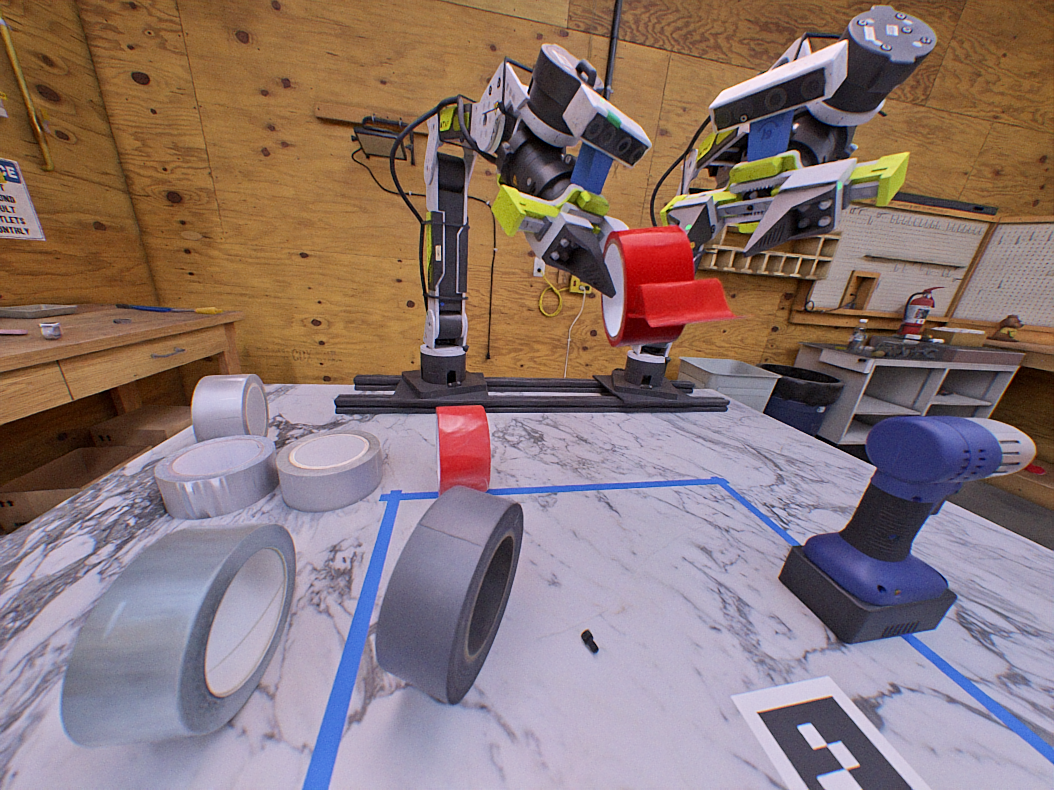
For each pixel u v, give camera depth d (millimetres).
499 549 275
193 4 1510
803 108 322
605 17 1750
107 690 157
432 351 653
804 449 645
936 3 1963
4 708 205
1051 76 2210
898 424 265
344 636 259
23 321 1128
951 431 245
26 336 969
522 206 262
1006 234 2413
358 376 747
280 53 1608
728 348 2539
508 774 195
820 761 212
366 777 190
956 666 276
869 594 275
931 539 425
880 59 249
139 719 161
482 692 232
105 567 297
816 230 265
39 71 1339
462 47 1703
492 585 273
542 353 2326
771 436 691
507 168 340
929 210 2300
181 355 1339
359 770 192
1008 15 2043
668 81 1890
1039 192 2489
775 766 208
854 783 204
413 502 410
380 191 1859
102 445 1448
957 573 374
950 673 270
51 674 222
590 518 409
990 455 245
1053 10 2073
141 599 172
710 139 486
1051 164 2426
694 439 647
